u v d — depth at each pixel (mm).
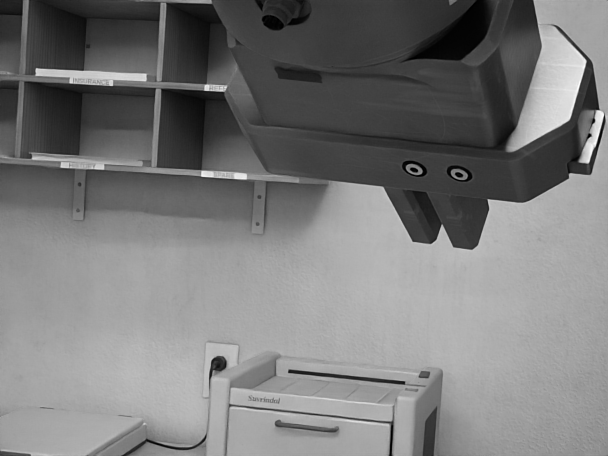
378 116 379
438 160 384
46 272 2652
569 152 379
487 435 2475
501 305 2461
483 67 347
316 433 2092
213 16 2430
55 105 2476
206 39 2529
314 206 2530
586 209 2422
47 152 2455
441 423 2492
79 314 2640
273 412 2109
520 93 375
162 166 2313
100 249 2626
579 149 381
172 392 2604
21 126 2332
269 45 337
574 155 382
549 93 379
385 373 2383
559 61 385
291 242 2542
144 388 2616
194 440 2598
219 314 2578
